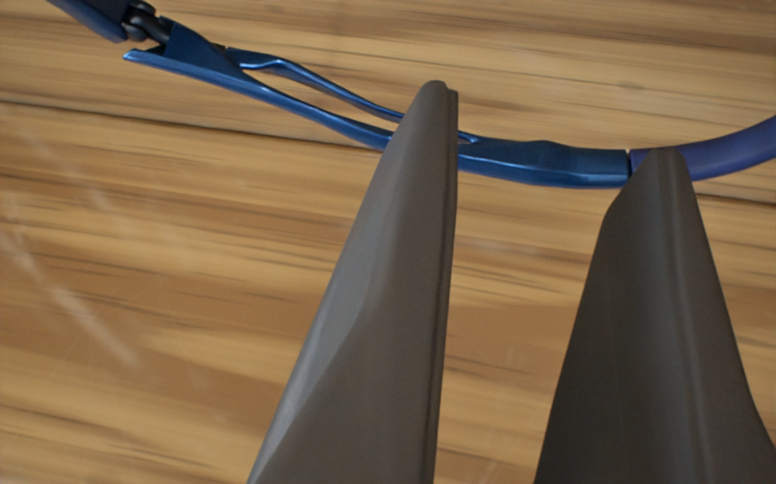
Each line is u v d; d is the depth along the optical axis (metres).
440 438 0.344
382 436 0.150
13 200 0.394
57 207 0.389
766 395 0.329
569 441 0.185
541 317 0.348
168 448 0.360
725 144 0.269
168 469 0.358
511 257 0.354
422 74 0.336
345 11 0.321
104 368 0.371
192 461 0.357
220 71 0.267
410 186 0.166
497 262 0.355
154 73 0.369
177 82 0.370
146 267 0.377
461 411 0.345
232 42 0.346
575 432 0.184
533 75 0.324
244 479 0.353
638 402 0.172
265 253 0.370
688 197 0.178
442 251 0.164
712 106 0.315
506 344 0.348
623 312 0.179
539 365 0.344
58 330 0.378
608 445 0.176
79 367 0.373
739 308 0.337
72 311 0.378
